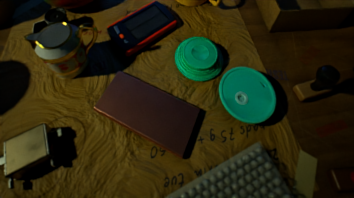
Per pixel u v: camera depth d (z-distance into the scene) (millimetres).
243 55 443
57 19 442
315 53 451
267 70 424
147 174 315
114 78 394
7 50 435
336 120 369
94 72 411
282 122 365
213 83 404
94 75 407
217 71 411
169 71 416
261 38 471
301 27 476
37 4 512
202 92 393
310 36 478
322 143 347
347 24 502
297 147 342
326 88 384
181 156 322
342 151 341
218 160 328
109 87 383
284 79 413
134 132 343
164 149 331
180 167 321
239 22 496
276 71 423
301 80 413
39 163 305
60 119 358
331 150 341
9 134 342
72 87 392
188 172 318
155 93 379
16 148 306
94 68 416
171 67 422
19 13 494
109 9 510
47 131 327
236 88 378
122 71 414
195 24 489
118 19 492
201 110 373
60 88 390
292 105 383
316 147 343
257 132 354
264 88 379
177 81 404
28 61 421
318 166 327
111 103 366
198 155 332
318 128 361
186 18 499
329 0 507
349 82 413
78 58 380
